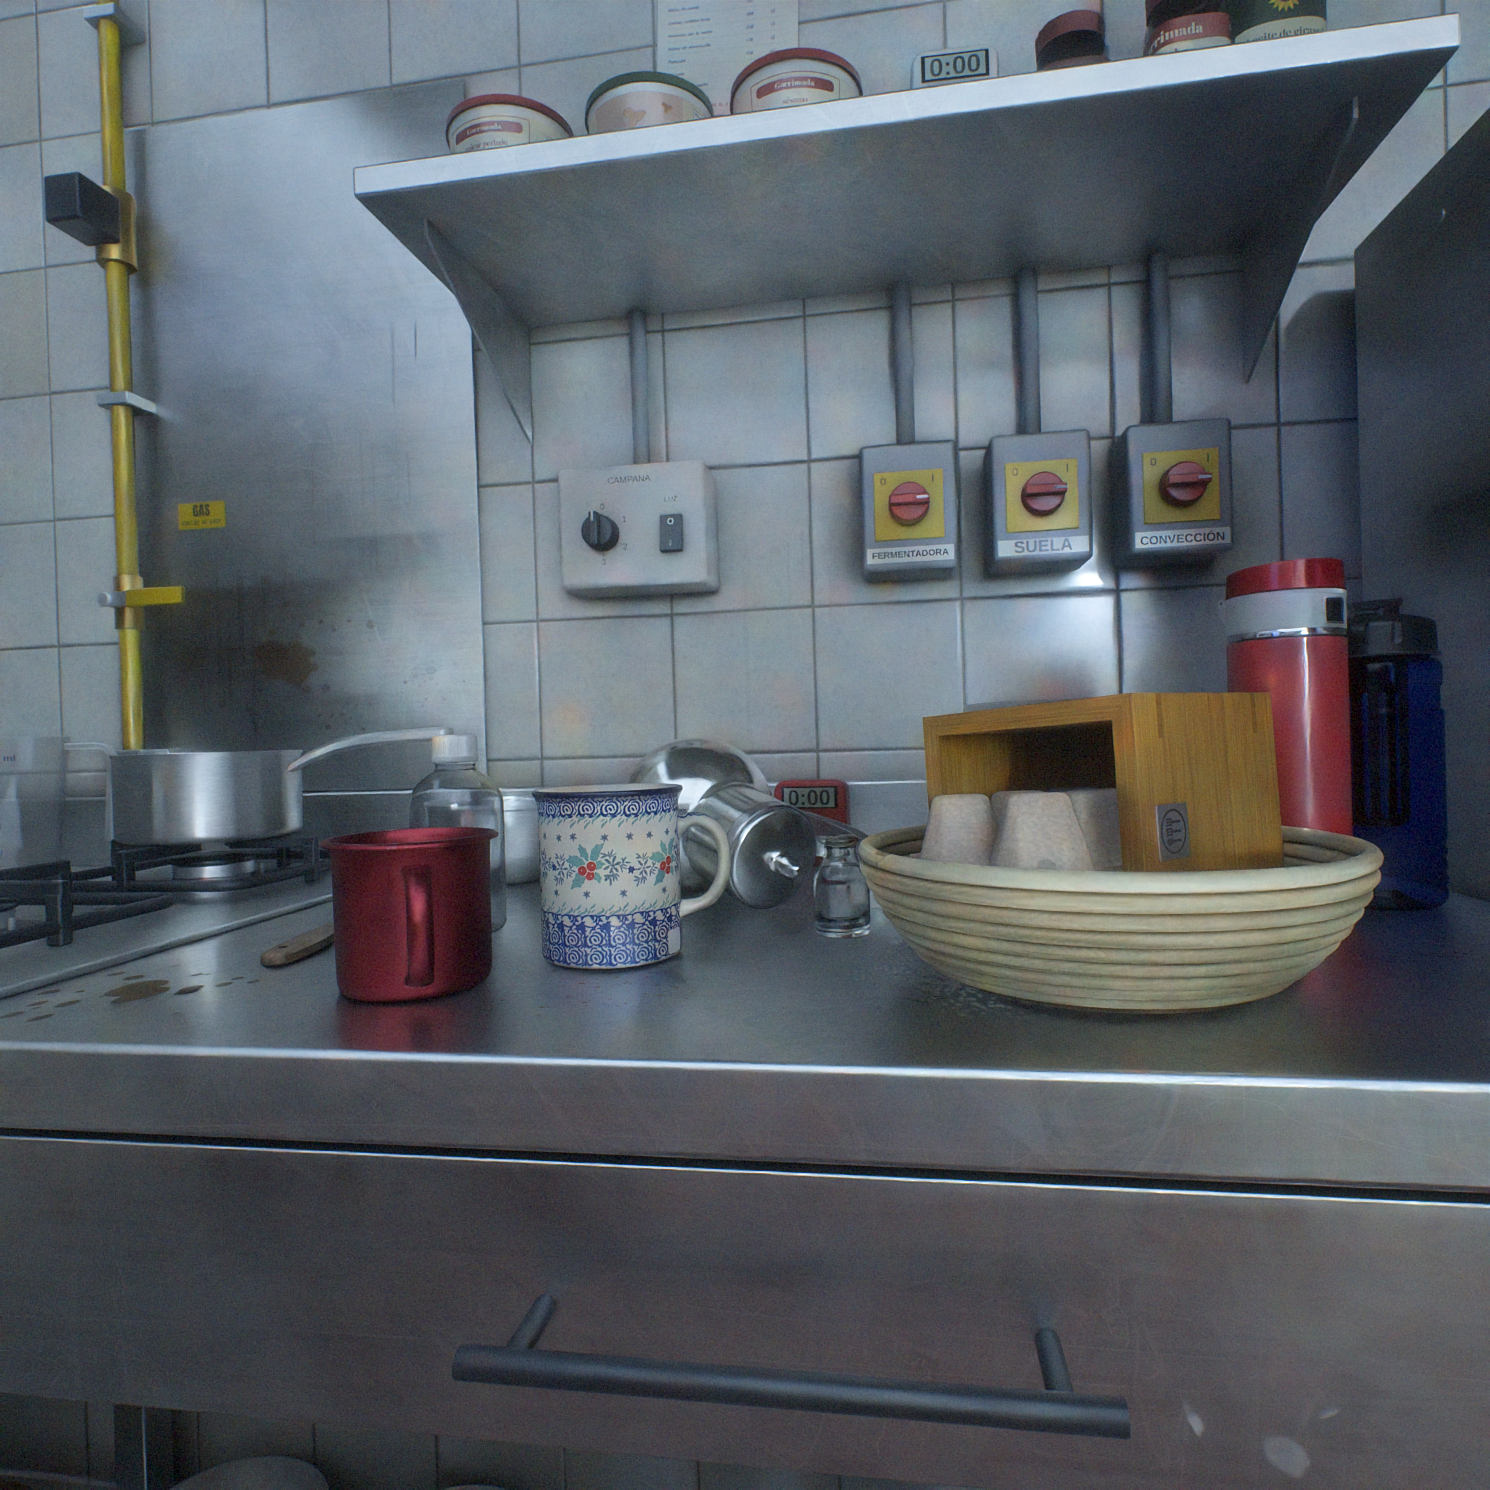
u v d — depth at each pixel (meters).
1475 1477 0.331
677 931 0.544
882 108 0.686
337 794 1.029
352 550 1.037
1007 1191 0.356
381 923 0.460
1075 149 0.722
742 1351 0.373
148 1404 0.418
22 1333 0.428
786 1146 0.363
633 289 0.925
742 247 0.852
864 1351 0.365
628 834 0.518
